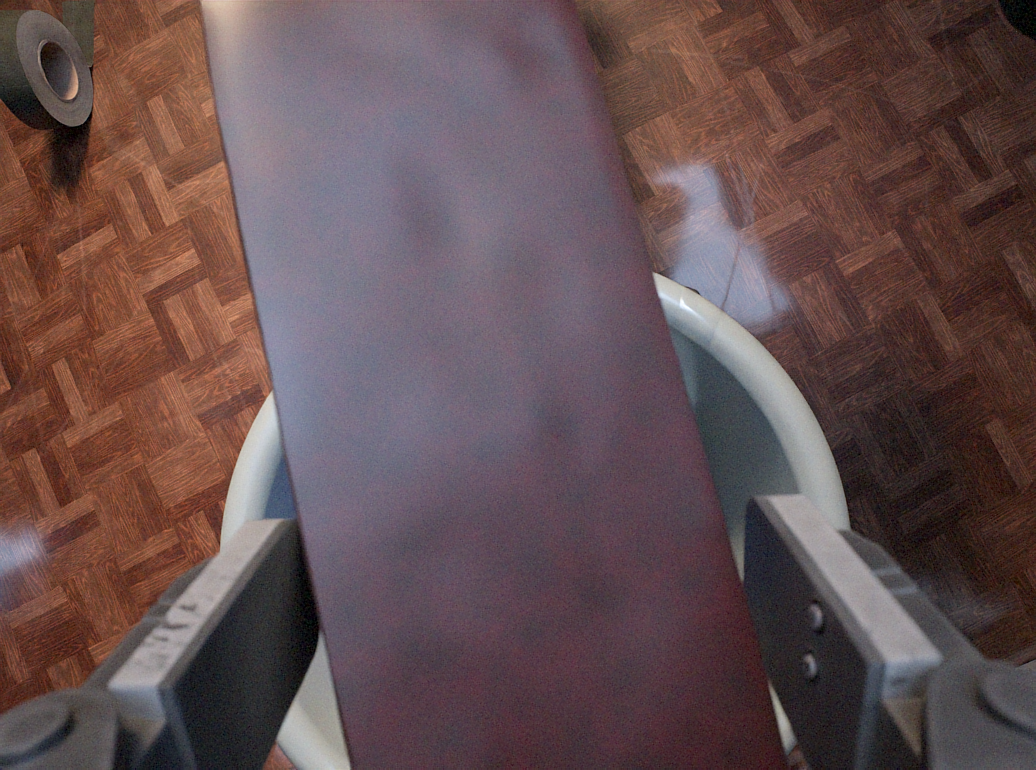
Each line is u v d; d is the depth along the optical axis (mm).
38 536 589
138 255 605
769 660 86
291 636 90
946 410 555
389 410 79
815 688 70
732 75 589
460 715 74
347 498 75
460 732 74
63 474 592
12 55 529
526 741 75
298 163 81
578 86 95
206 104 614
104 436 593
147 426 591
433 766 72
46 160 619
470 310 84
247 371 591
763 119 584
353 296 80
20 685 578
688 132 587
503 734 75
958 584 542
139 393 594
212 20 82
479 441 81
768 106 585
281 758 561
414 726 73
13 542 590
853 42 586
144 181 611
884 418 557
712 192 581
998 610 539
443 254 85
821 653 68
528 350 85
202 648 67
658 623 82
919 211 570
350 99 85
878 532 550
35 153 620
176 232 605
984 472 549
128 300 602
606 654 80
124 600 580
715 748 81
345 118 84
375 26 88
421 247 84
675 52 594
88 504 589
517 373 84
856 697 60
